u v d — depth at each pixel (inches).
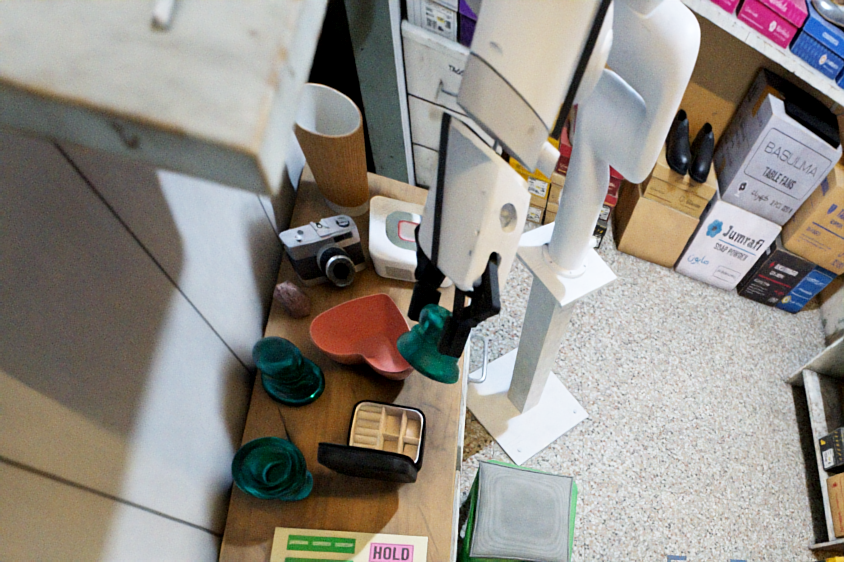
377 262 20.12
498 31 8.52
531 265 31.57
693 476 63.73
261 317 18.85
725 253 68.19
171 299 13.05
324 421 18.67
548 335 39.44
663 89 19.21
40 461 9.23
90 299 10.18
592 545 55.12
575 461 56.90
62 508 9.85
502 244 11.83
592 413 59.58
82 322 10.02
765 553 65.74
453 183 11.12
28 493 9.00
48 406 9.33
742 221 62.34
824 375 73.61
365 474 16.32
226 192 15.37
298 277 19.59
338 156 17.98
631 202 62.29
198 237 14.06
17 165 8.17
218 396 16.05
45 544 9.47
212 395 15.66
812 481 73.52
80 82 3.85
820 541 70.98
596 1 8.62
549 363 46.04
